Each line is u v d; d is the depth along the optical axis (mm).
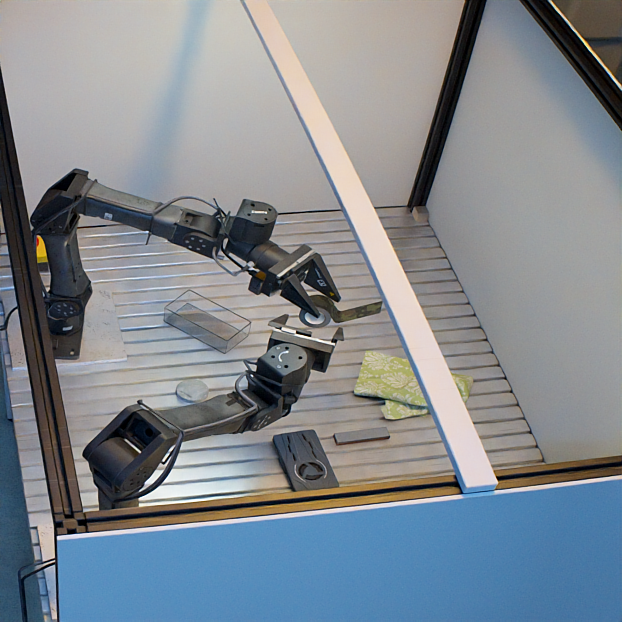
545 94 2050
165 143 2512
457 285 2581
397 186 2694
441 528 1344
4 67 2291
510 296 2338
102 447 1808
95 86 2357
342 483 2256
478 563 1447
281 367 1893
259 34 1856
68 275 2309
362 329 2498
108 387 2402
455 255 2589
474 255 2487
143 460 1770
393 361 2437
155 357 2453
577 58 1851
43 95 2364
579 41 1879
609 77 1810
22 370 2434
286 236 2685
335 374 2418
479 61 2298
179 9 2209
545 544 1425
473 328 2508
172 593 1410
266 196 2683
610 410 1986
